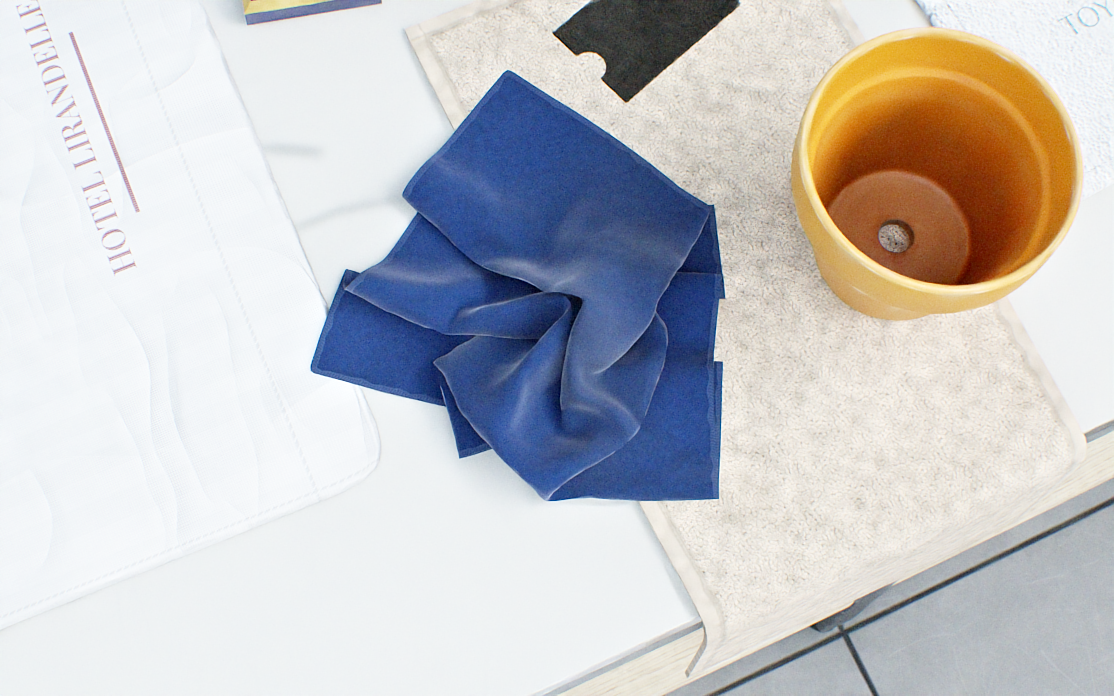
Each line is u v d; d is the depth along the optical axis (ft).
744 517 3.216
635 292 3.196
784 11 3.499
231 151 3.383
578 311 3.216
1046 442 3.272
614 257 3.235
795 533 3.208
